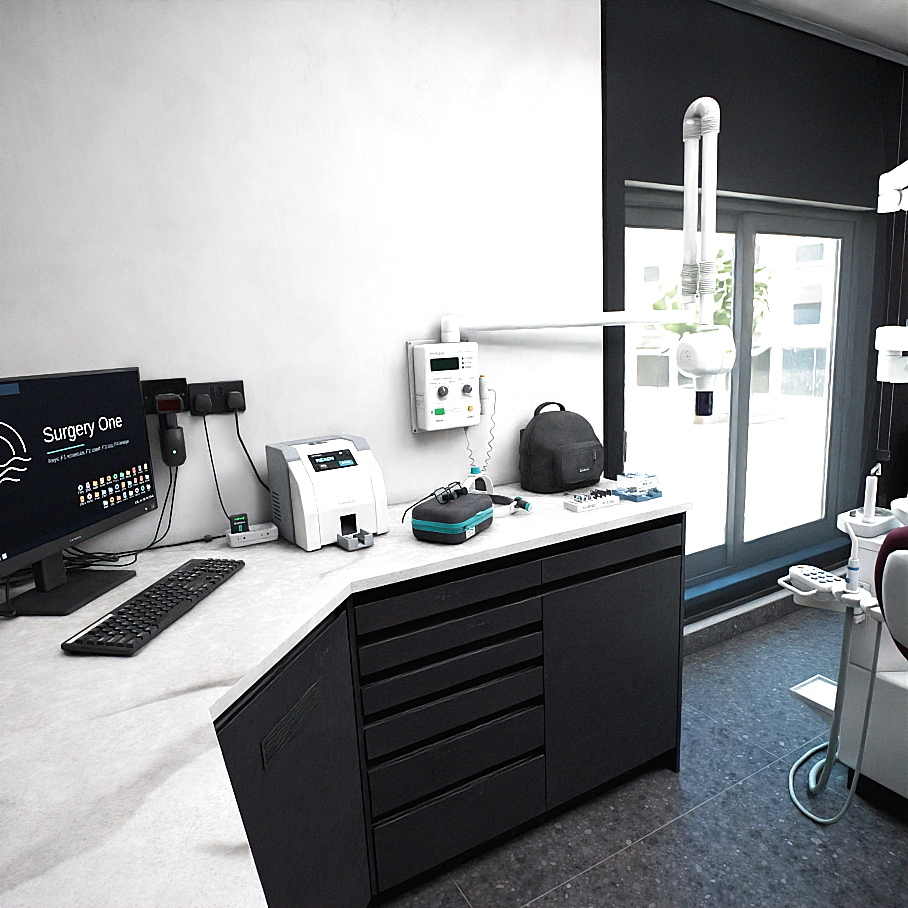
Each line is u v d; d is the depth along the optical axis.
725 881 1.672
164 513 1.695
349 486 1.656
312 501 1.595
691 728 2.329
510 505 1.845
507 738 1.708
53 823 0.706
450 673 1.585
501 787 1.723
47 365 1.517
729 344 2.272
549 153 2.132
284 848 1.168
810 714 2.374
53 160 1.466
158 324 1.624
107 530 1.472
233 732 1.018
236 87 1.634
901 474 3.596
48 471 1.299
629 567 1.892
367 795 1.520
